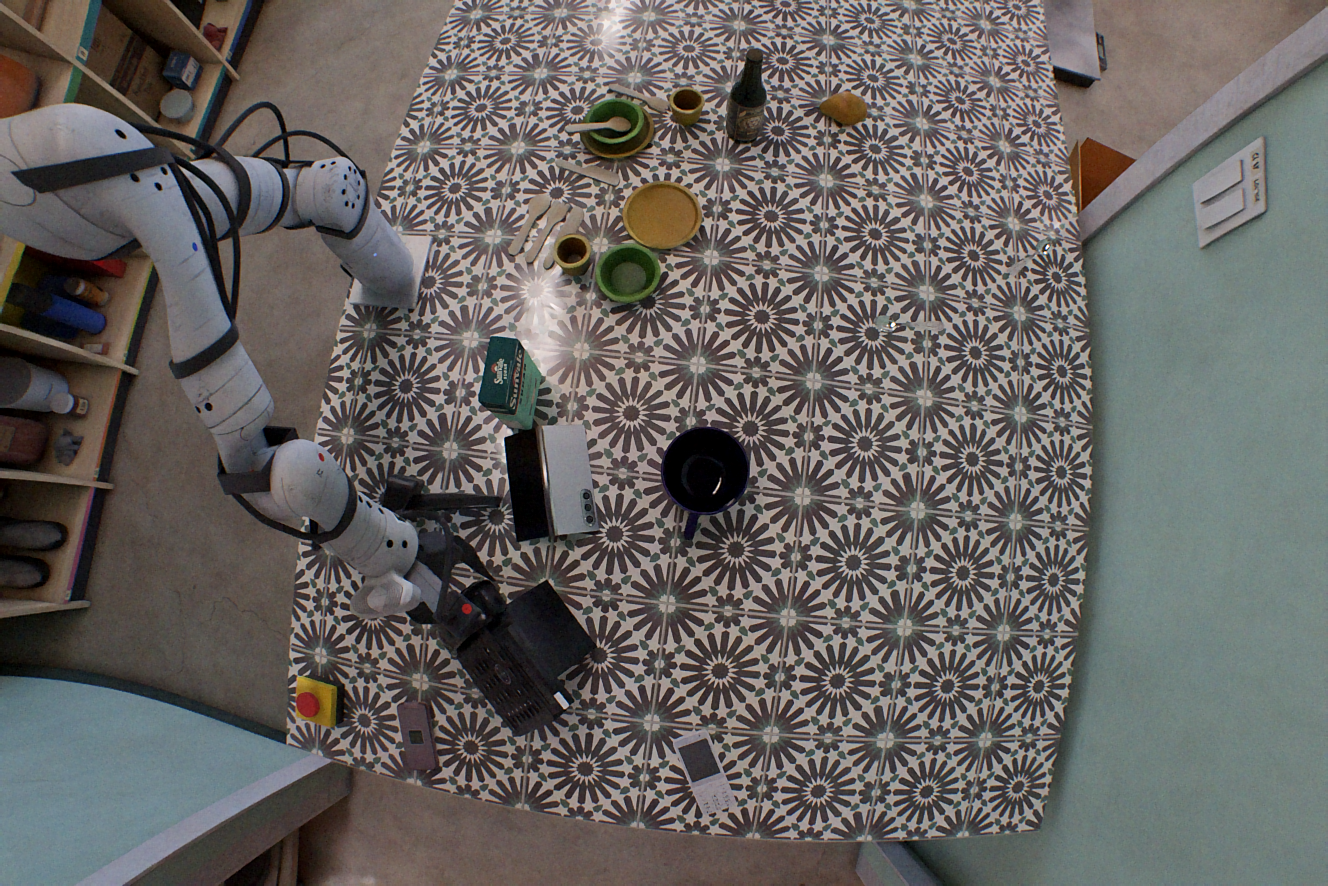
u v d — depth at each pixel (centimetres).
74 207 39.5
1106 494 109.8
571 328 110.2
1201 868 70.4
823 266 112.3
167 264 44.1
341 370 108.9
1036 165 116.9
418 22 218.5
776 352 109.9
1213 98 82.0
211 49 198.7
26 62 159.3
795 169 115.1
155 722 153.9
